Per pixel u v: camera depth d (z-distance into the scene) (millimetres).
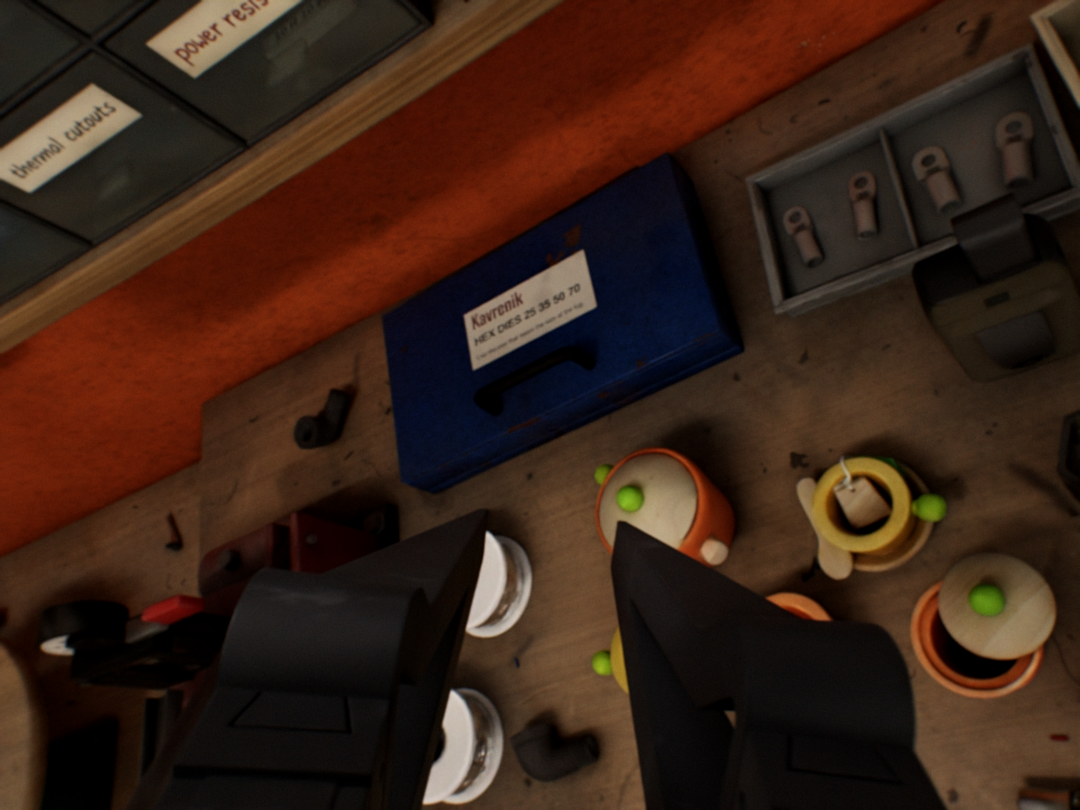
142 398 977
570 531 697
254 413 929
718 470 649
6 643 932
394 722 117
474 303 760
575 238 724
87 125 449
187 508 1067
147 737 668
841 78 692
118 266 524
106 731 1008
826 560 574
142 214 504
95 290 539
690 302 652
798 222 666
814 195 669
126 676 684
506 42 655
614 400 691
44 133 450
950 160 625
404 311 800
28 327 560
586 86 699
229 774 101
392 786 144
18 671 897
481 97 693
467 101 694
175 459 1099
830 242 652
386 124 702
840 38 699
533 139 737
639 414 696
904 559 557
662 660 165
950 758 527
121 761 995
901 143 647
